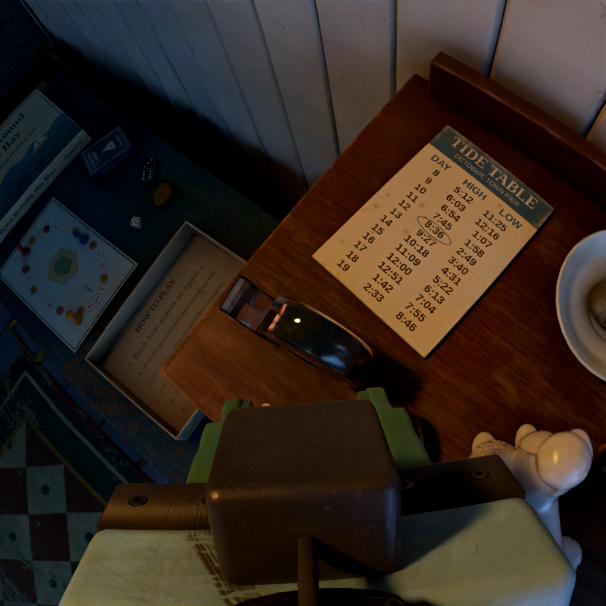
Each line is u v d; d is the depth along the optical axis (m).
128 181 0.903
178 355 0.372
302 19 0.470
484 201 0.372
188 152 1.308
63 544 1.195
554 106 0.349
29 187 0.887
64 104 0.980
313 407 0.109
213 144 1.085
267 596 0.077
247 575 0.082
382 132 0.400
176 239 0.819
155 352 0.810
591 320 0.337
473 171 0.379
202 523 0.105
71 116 0.967
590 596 0.293
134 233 0.873
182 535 0.099
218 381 0.364
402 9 0.369
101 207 0.896
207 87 0.809
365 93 0.524
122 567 0.088
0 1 1.839
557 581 0.077
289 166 0.888
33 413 1.298
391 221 0.376
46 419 1.289
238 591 0.082
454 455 0.333
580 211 0.365
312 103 0.624
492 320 0.353
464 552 0.087
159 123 1.241
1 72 1.680
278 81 0.629
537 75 0.334
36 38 1.706
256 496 0.079
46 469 1.253
